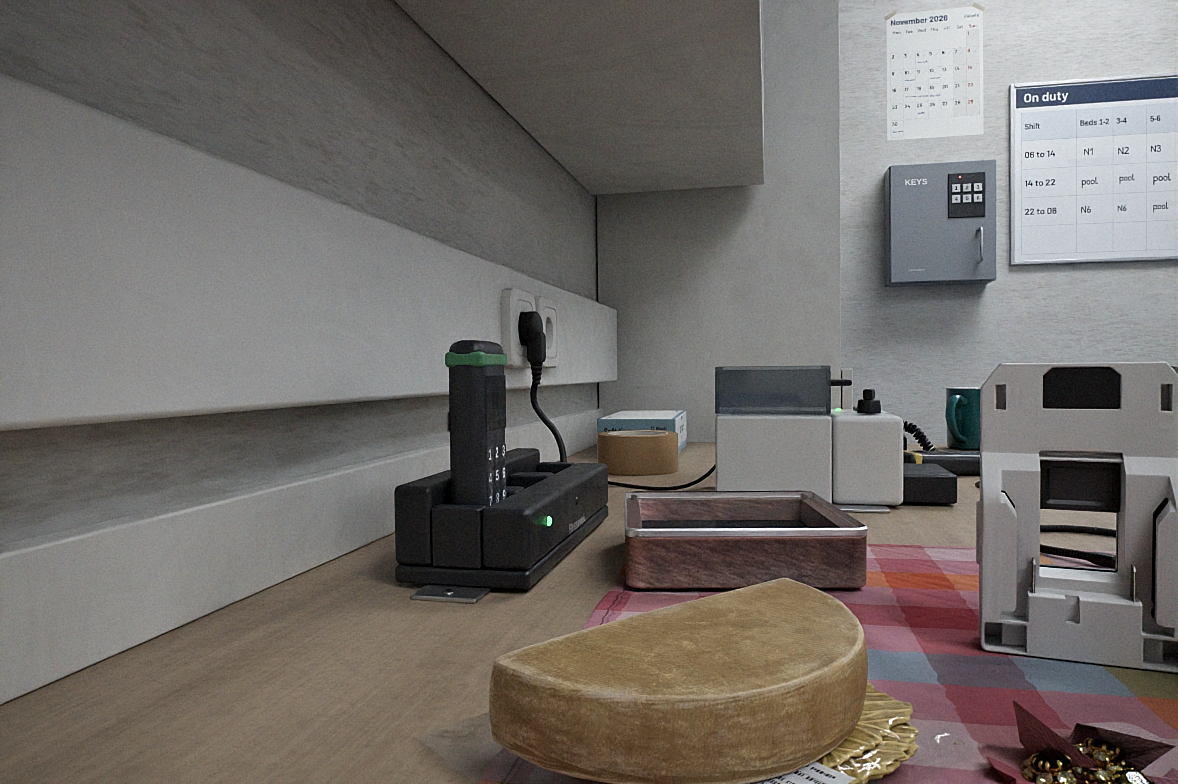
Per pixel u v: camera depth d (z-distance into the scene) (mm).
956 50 2534
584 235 1366
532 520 453
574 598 441
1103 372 337
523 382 866
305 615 414
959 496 771
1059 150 2465
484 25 711
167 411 352
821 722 219
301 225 454
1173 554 316
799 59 1365
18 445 331
